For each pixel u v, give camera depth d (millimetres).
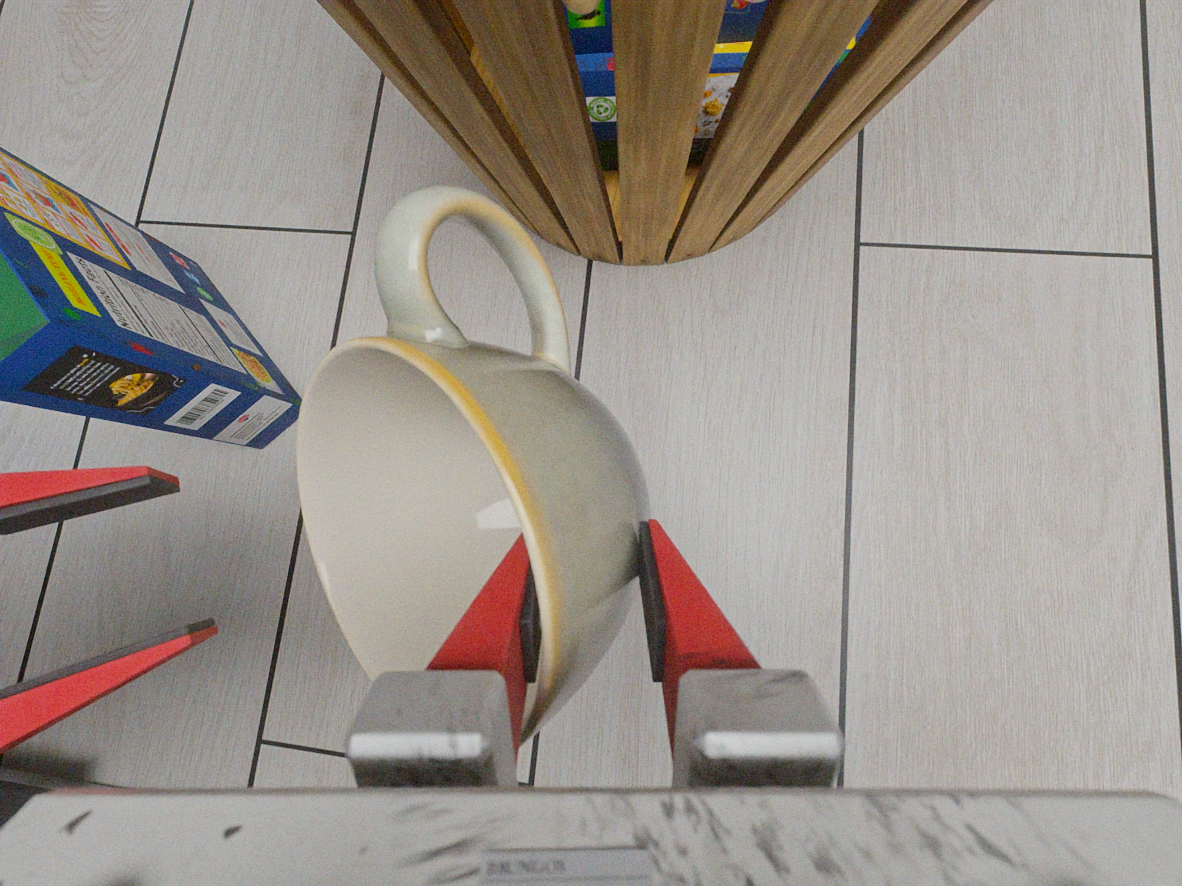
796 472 256
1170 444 242
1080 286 257
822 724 57
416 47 127
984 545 242
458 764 56
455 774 57
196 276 288
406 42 127
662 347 272
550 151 160
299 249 302
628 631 251
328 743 256
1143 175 262
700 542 255
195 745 262
